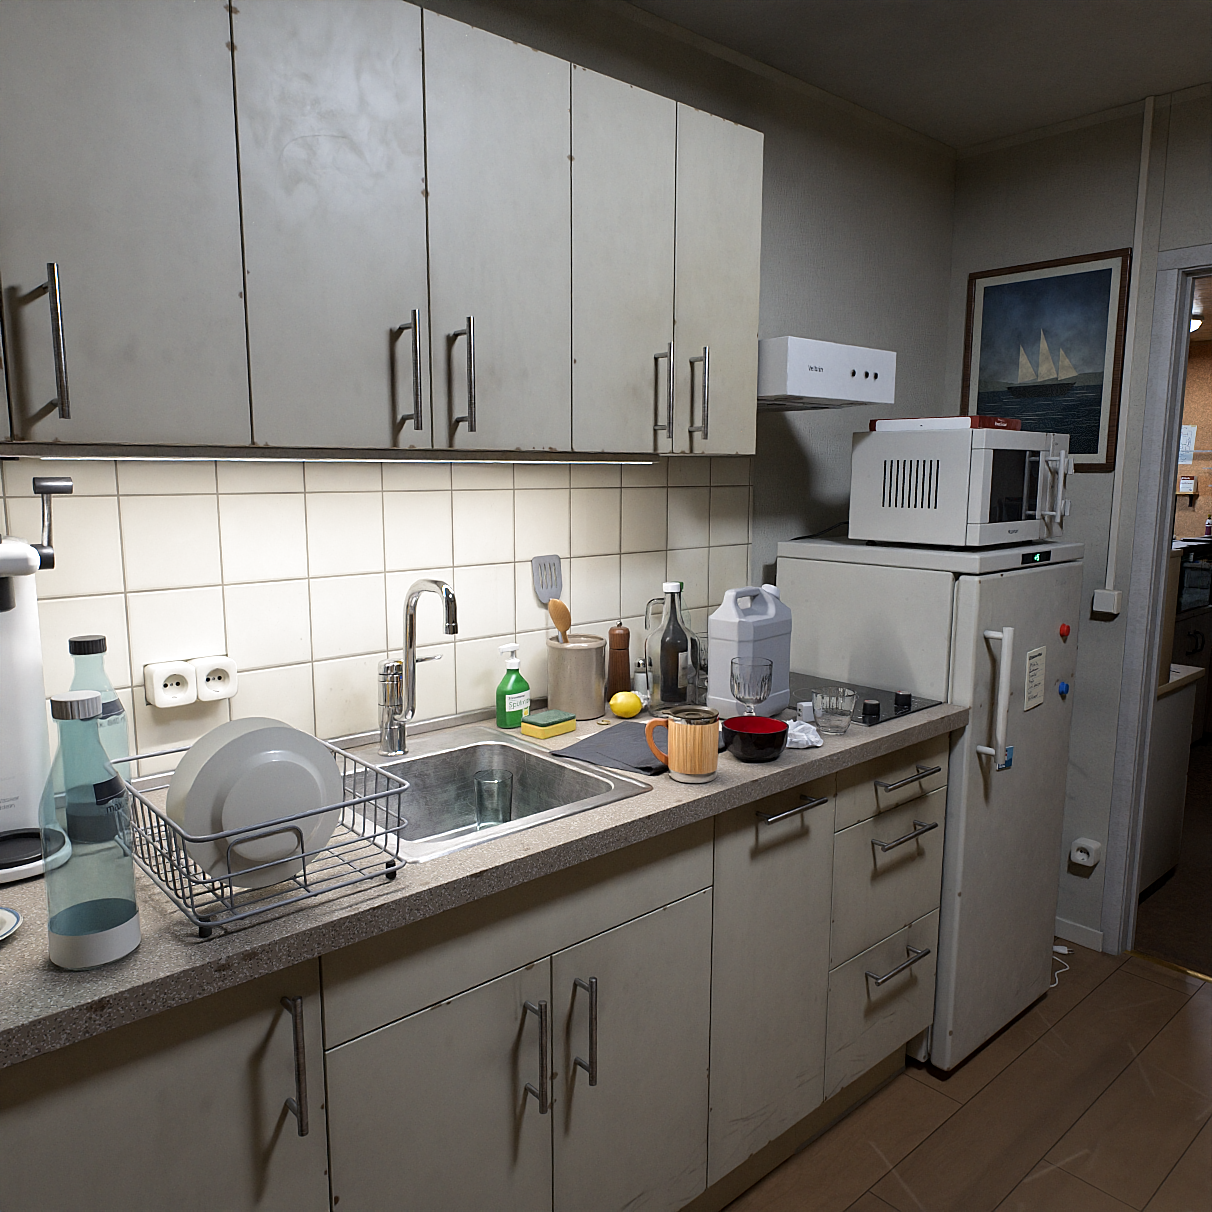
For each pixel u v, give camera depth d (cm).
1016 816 226.9
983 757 211.8
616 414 166.1
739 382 186.6
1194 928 295.0
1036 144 272.9
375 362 134.7
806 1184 189.1
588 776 159.2
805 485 258.8
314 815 112.1
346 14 126.3
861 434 223.0
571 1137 143.2
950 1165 194.3
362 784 161.3
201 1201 105.2
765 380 189.4
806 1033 183.3
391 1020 119.3
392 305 135.5
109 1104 97.4
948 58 226.5
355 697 174.6
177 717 153.7
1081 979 265.4
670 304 171.8
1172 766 311.1
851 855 186.8
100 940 96.7
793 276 245.4
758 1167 189.1
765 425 244.7
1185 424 734.2
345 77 127.2
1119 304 258.8
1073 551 231.9
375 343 134.4
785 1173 192.1
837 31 212.6
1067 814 284.8
